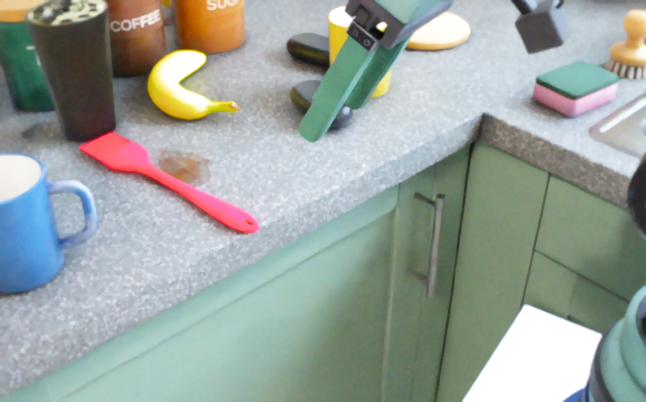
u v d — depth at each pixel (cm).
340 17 88.5
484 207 97.1
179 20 98.6
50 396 63.1
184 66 91.9
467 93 89.9
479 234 99.9
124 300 59.6
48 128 83.3
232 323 77.7
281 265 77.9
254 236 67.4
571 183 84.3
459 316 110.3
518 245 95.0
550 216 88.8
